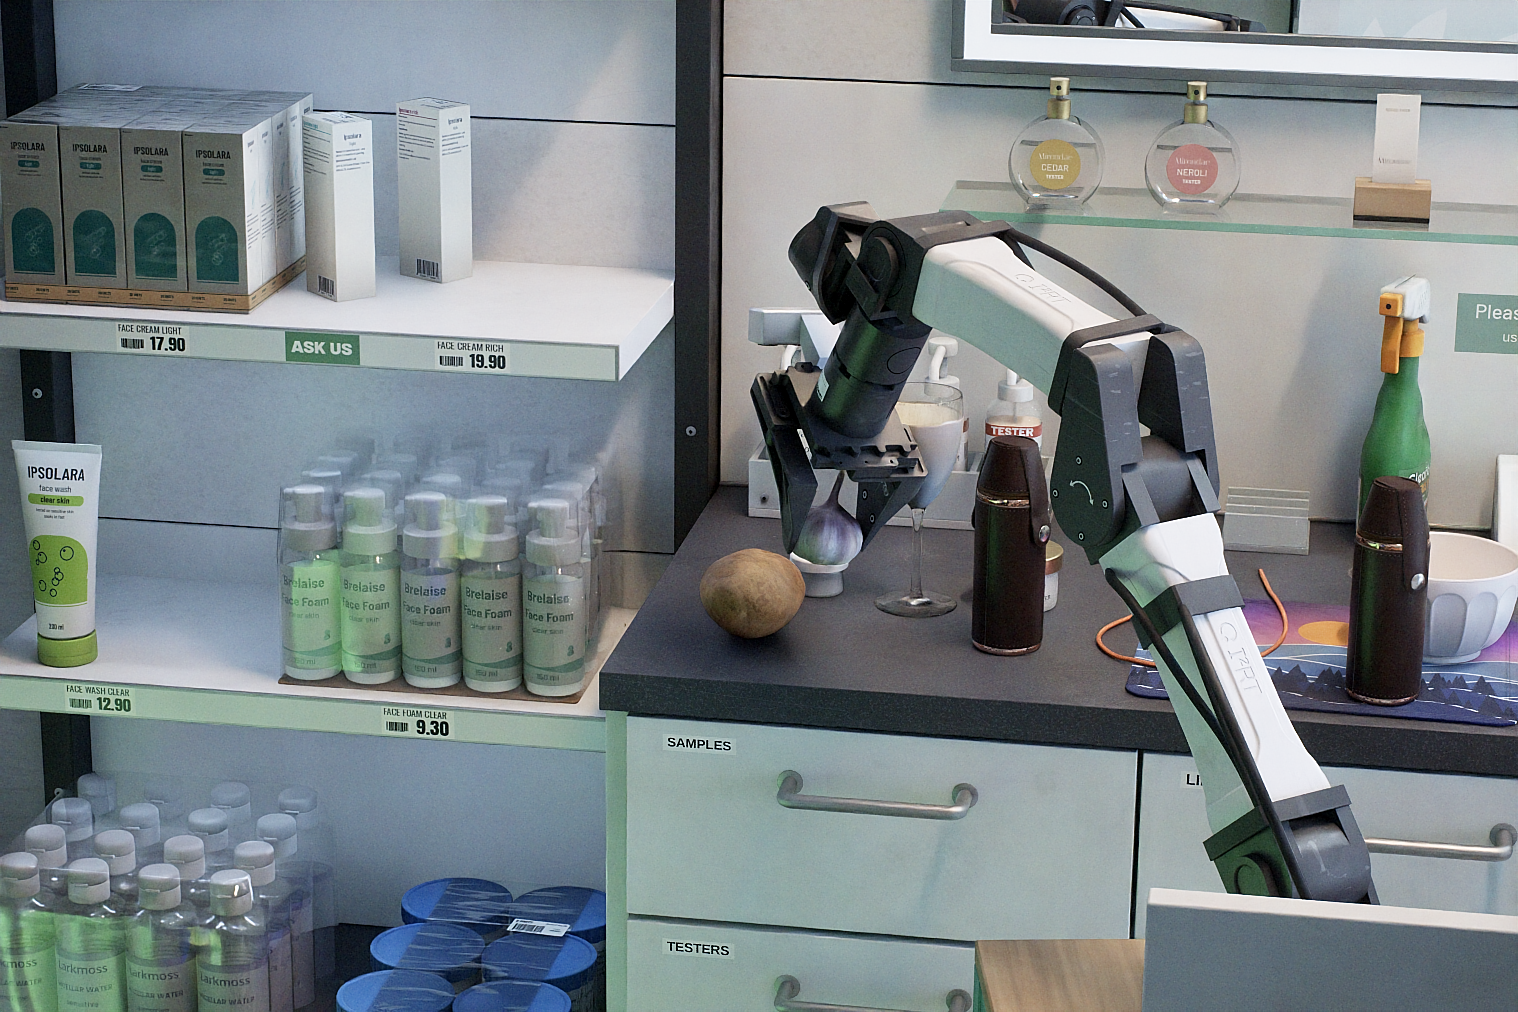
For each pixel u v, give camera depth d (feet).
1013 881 8.177
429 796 10.160
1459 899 7.994
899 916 8.256
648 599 8.724
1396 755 7.910
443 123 9.236
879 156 9.350
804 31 9.285
